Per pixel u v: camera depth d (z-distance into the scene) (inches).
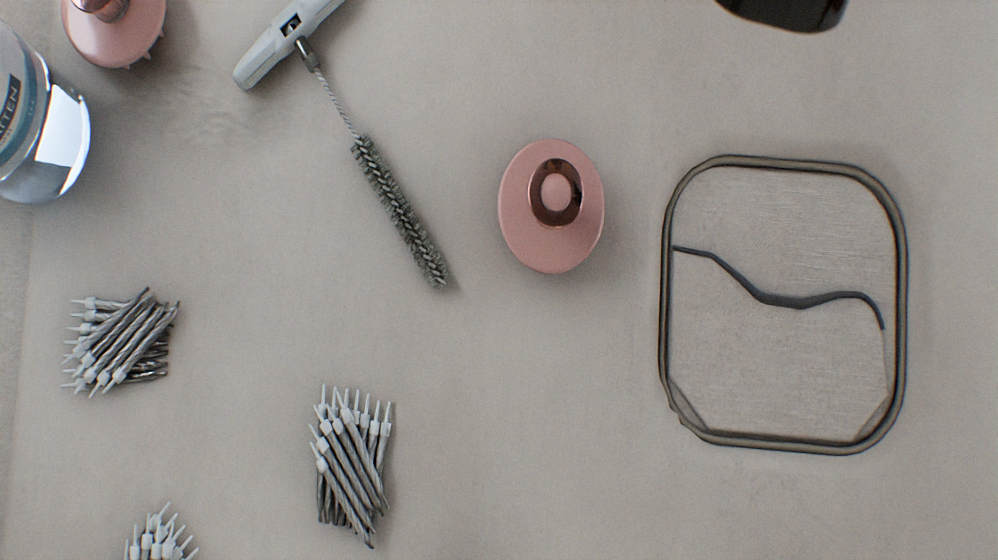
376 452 26.78
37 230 27.72
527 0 28.10
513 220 26.28
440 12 28.01
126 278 27.36
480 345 26.96
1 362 27.34
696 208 28.23
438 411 26.82
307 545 26.62
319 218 27.47
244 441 26.84
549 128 27.66
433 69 27.78
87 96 27.88
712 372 27.59
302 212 27.50
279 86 27.82
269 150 27.67
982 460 26.90
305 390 26.97
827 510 26.76
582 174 26.39
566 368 26.94
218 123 27.76
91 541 26.69
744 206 28.22
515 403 26.81
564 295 27.16
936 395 27.19
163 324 26.76
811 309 27.74
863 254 28.07
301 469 26.78
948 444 26.97
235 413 26.91
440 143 27.57
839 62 27.92
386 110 27.66
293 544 26.62
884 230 28.13
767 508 26.77
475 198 27.43
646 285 27.45
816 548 26.60
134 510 26.71
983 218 27.54
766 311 27.75
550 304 27.12
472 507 26.62
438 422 26.79
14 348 27.46
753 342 27.67
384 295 27.18
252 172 27.63
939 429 27.05
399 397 26.88
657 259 27.68
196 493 26.72
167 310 27.11
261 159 27.65
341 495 26.21
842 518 26.71
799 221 28.17
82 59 28.01
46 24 28.33
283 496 26.72
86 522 26.73
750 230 28.16
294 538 26.64
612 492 26.68
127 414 26.93
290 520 26.67
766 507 26.78
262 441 26.84
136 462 26.80
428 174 27.49
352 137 27.62
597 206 26.33
